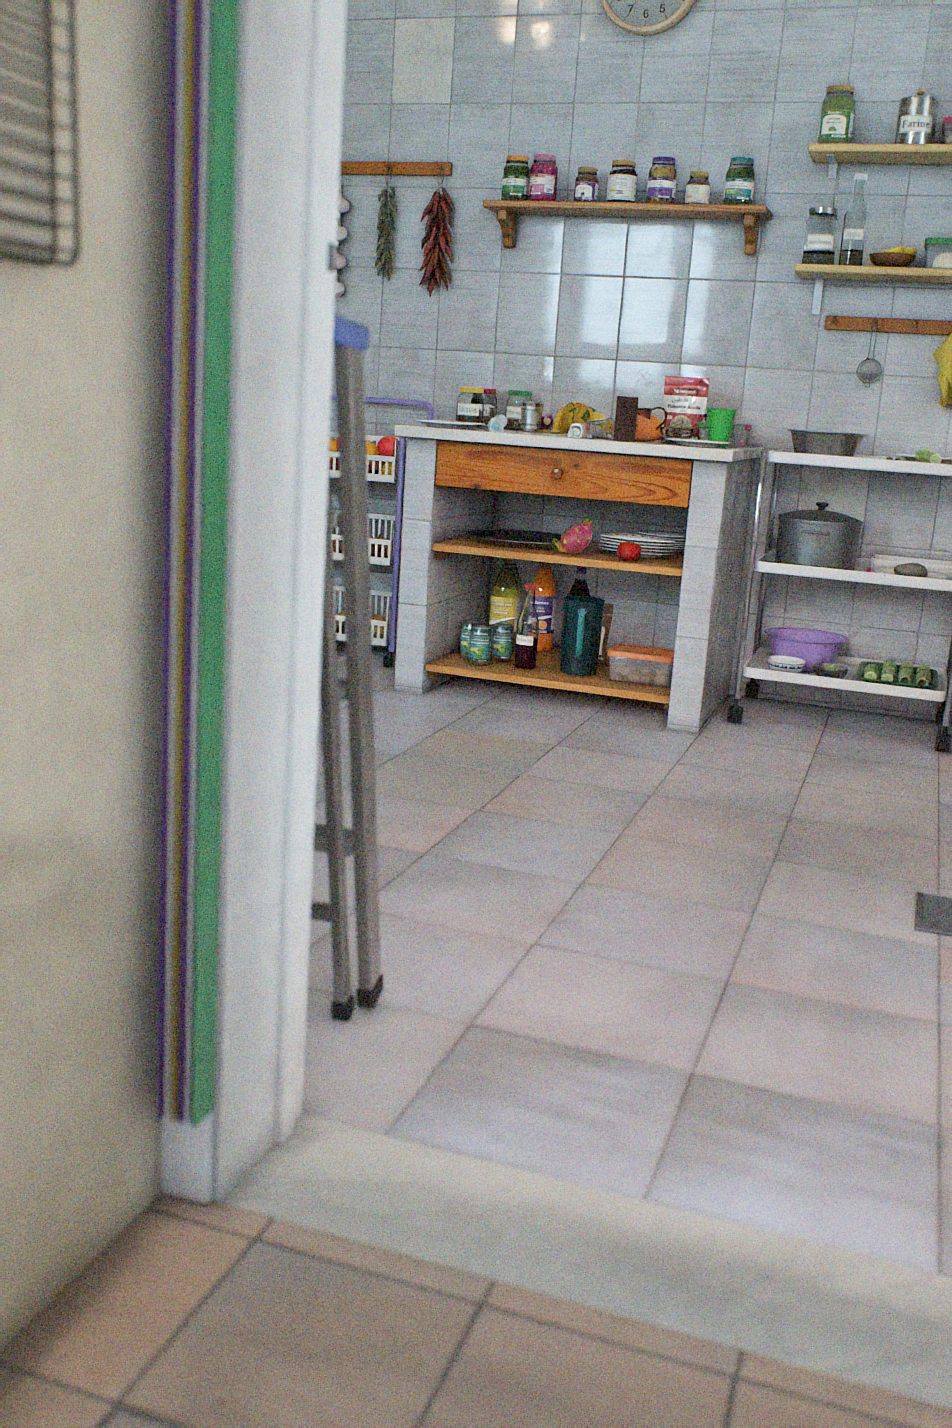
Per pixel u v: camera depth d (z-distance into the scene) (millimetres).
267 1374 1185
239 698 1317
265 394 1283
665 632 4250
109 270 1128
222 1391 1162
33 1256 1220
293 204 1285
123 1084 1331
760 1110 1695
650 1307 1308
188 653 1239
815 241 3756
